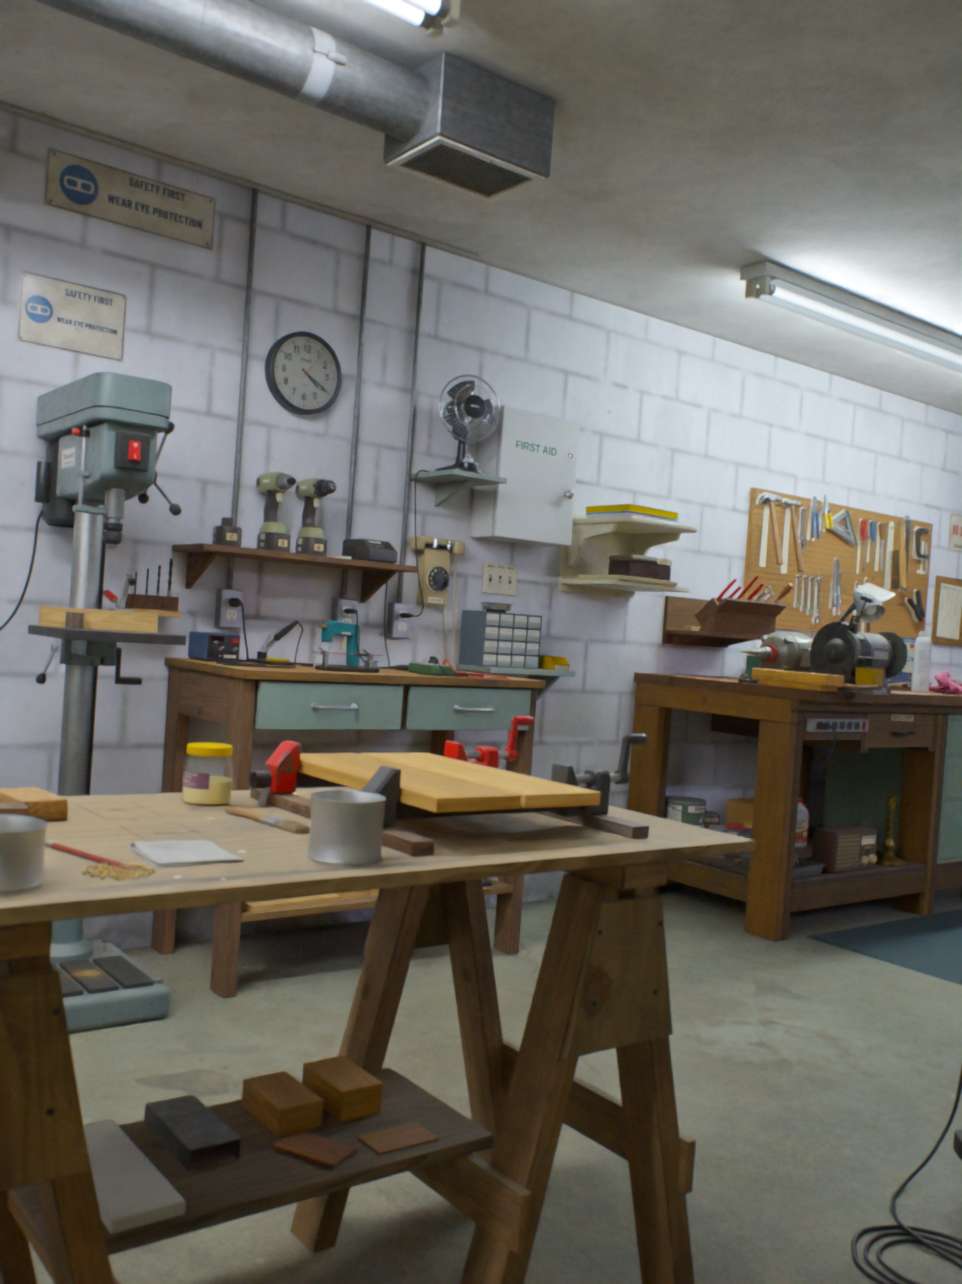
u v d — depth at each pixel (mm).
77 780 2990
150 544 3367
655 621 4679
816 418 5248
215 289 3447
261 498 3577
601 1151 2267
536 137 2747
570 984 1569
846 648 4027
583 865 1494
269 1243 1851
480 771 1754
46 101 2980
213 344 3452
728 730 4750
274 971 3270
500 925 3646
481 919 2002
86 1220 1161
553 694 4362
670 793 4790
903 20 2325
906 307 4214
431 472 3810
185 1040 2699
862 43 2423
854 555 5442
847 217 3389
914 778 4619
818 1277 1863
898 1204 2132
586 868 1499
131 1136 1552
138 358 3315
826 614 5334
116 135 3164
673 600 4711
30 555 3161
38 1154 1115
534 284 4196
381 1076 1817
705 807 4612
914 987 3556
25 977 1099
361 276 3751
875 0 2261
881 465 5578
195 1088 2432
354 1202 2000
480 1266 1547
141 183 3291
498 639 3997
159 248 3335
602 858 1515
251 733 3016
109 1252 1296
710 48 2486
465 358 4025
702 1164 2240
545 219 3577
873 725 4282
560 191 3343
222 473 3493
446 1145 1591
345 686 3162
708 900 4573
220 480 3490
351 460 3747
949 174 3042
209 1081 2473
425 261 3900
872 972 3692
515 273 4135
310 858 1352
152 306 3332
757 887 4064
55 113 3049
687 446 4737
